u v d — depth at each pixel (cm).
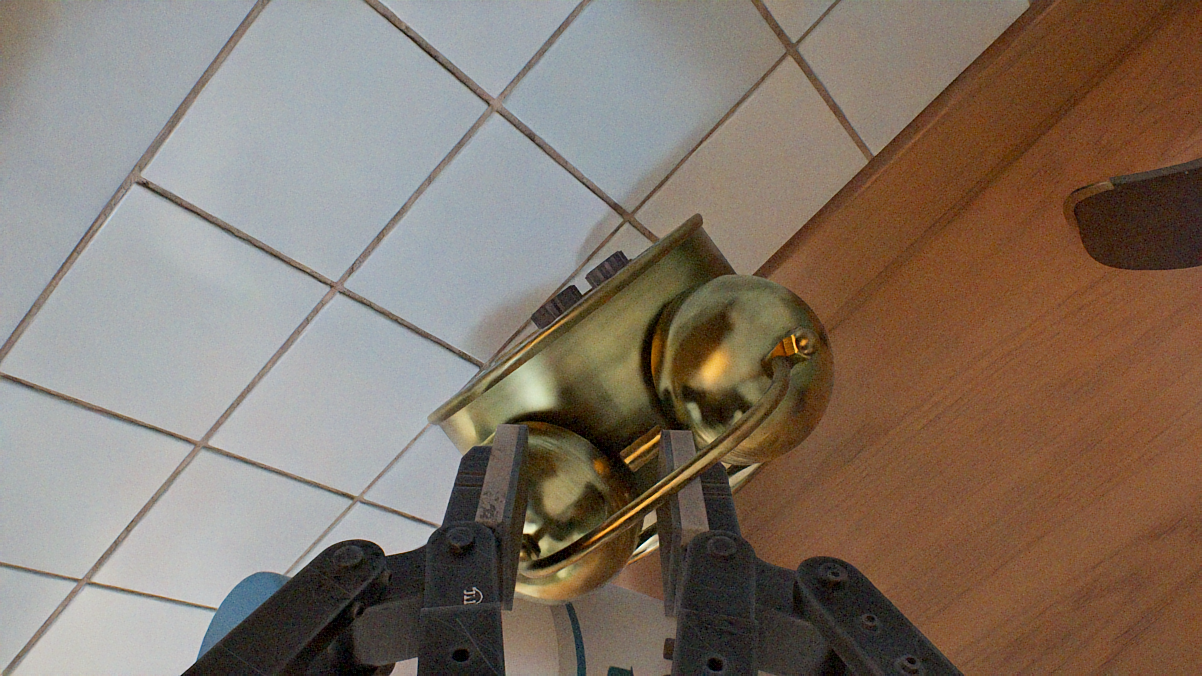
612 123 32.7
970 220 42.3
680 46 31.7
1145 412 33.2
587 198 34.5
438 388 38.0
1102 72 40.1
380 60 27.9
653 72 32.0
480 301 35.8
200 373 32.9
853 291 43.5
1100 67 39.9
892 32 35.0
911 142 38.4
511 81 30.1
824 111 36.3
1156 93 38.6
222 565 40.0
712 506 16.0
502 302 36.3
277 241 30.6
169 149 27.2
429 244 33.1
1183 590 29.8
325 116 28.4
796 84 34.8
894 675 11.6
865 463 40.4
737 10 31.7
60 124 26.2
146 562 38.0
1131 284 35.7
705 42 32.0
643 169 34.7
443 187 31.8
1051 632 32.1
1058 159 40.5
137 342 31.0
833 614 12.7
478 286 35.3
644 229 37.0
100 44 25.3
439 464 41.2
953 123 38.6
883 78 36.3
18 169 26.6
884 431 40.4
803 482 42.2
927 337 41.1
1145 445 32.7
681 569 14.6
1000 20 36.7
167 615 40.7
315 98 27.9
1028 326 37.9
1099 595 31.5
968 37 36.6
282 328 33.0
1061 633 31.8
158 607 40.2
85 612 38.6
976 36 36.8
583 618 27.4
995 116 39.3
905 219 41.5
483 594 12.9
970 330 39.7
